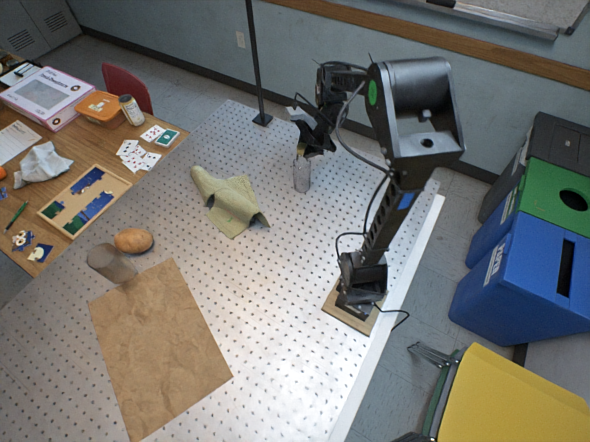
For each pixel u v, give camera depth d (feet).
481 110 5.568
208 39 7.789
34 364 2.361
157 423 2.141
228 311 2.568
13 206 3.547
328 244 2.905
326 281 2.694
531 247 3.599
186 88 8.689
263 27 6.679
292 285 2.680
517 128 5.462
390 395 4.536
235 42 7.407
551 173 4.212
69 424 2.143
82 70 9.338
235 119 3.865
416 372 4.695
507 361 3.076
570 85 4.560
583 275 3.396
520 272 3.434
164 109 8.206
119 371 2.326
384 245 1.763
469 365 3.019
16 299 2.652
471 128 5.928
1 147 4.086
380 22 5.302
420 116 1.196
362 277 2.077
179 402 2.210
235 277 2.730
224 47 7.714
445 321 5.098
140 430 2.119
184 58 8.835
